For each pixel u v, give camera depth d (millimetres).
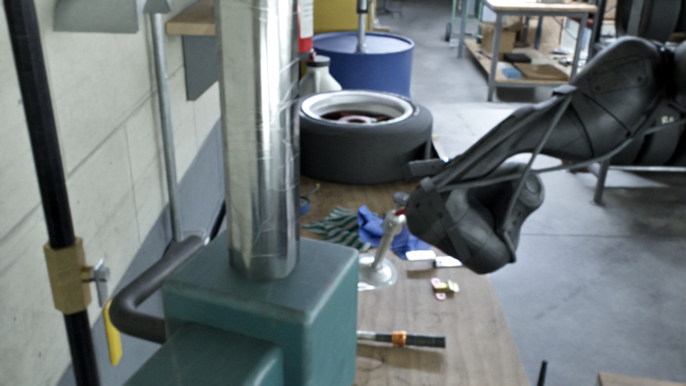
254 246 342
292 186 341
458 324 1377
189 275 353
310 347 329
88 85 787
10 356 617
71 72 738
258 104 310
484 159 920
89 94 790
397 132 1960
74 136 749
